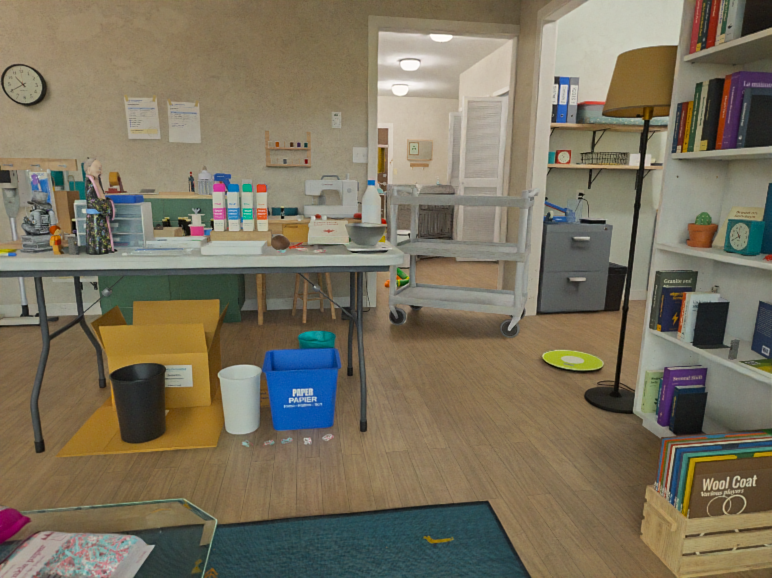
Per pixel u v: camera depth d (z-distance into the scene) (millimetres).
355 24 3669
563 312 4024
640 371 2078
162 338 2131
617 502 1628
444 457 1882
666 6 3999
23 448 1908
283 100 3699
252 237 2032
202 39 3534
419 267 6059
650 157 4022
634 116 2290
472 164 6257
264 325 3562
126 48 3472
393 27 3712
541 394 2455
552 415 2234
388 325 3600
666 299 1953
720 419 2007
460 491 1676
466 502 1600
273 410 2036
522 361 2906
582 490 1690
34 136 3495
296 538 1430
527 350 3098
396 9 3691
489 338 3328
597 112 4090
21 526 841
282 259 1809
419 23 3723
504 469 1808
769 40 1550
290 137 3760
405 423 2143
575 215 4246
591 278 3927
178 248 1936
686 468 1298
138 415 1905
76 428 2065
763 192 1798
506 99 6339
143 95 3548
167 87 3562
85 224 1896
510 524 1517
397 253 1894
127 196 1904
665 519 1336
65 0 3358
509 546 1409
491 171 6288
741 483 1297
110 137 3571
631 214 4325
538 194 3534
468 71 7245
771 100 1565
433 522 1504
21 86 3391
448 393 2453
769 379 1514
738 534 1317
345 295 4077
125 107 3545
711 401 2050
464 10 3767
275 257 1804
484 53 6371
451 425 2130
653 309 2000
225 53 3575
